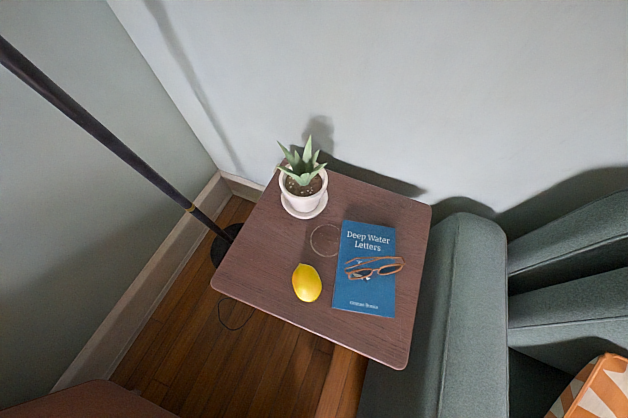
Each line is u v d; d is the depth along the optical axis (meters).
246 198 1.179
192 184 0.916
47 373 0.629
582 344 0.375
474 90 0.362
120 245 0.704
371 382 0.643
